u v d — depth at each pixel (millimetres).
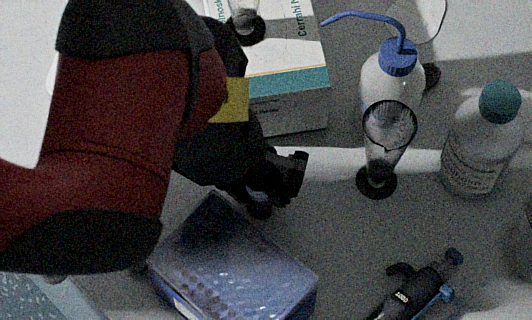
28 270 550
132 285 887
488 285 887
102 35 580
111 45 578
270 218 918
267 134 948
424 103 976
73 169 553
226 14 923
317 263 897
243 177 800
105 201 552
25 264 541
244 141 743
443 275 867
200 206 924
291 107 908
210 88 658
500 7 1033
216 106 676
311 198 928
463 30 1018
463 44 1010
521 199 927
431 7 1028
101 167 556
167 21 593
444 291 855
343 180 937
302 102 903
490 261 898
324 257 900
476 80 989
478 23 1022
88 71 580
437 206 924
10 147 952
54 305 1811
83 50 582
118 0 585
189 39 608
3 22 1023
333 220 917
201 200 927
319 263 897
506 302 879
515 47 1009
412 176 939
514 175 939
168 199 927
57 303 1614
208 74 650
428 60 1000
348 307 878
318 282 889
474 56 1003
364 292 884
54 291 1472
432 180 937
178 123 607
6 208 519
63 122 573
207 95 657
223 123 696
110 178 556
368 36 1013
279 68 895
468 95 981
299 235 910
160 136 584
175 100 600
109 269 577
